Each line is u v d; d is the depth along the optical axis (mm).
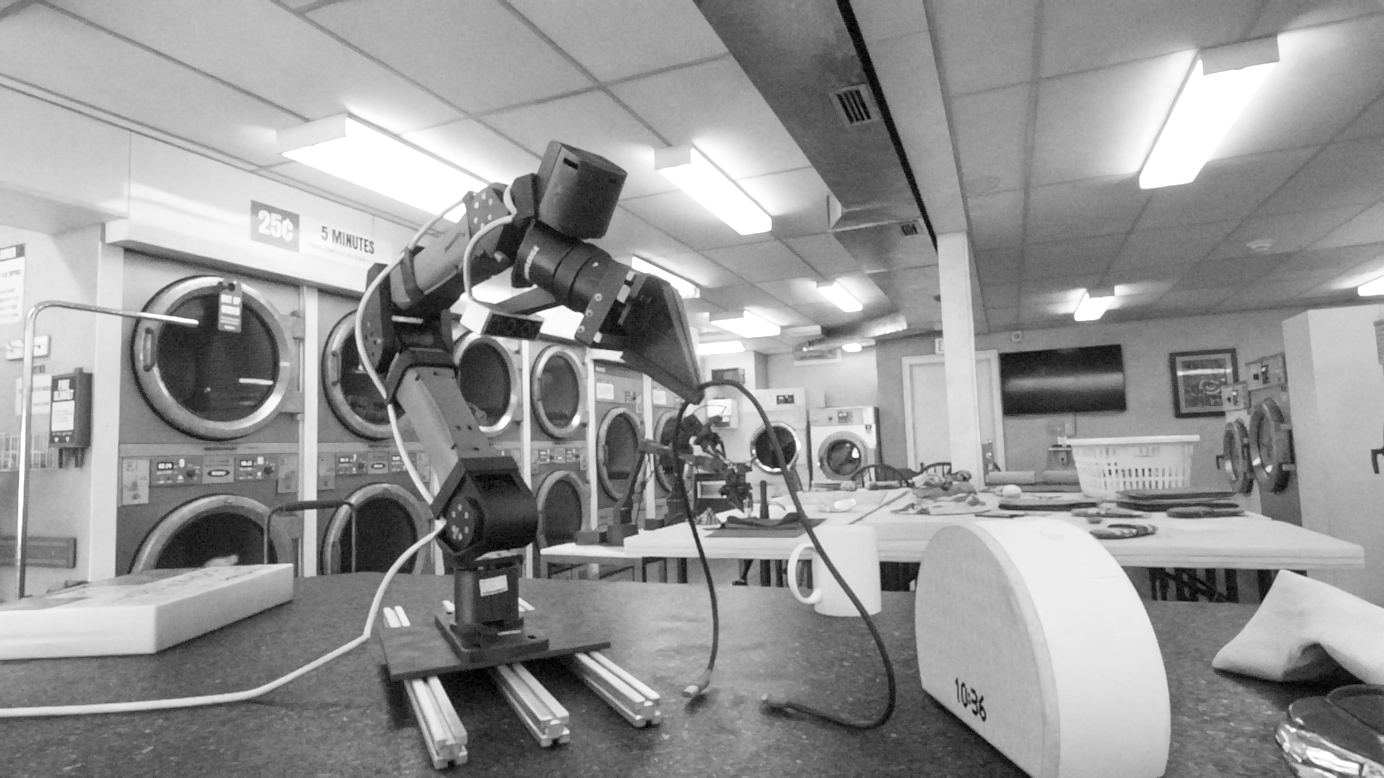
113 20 2350
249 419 3654
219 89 2810
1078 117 2932
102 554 3047
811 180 4019
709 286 6561
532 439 5884
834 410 9114
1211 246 5074
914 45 2333
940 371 9005
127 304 3209
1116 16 2225
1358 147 3350
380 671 715
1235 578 2366
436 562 4786
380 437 4395
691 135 3378
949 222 4252
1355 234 4882
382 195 4000
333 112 3038
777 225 4818
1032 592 449
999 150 3246
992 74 2563
